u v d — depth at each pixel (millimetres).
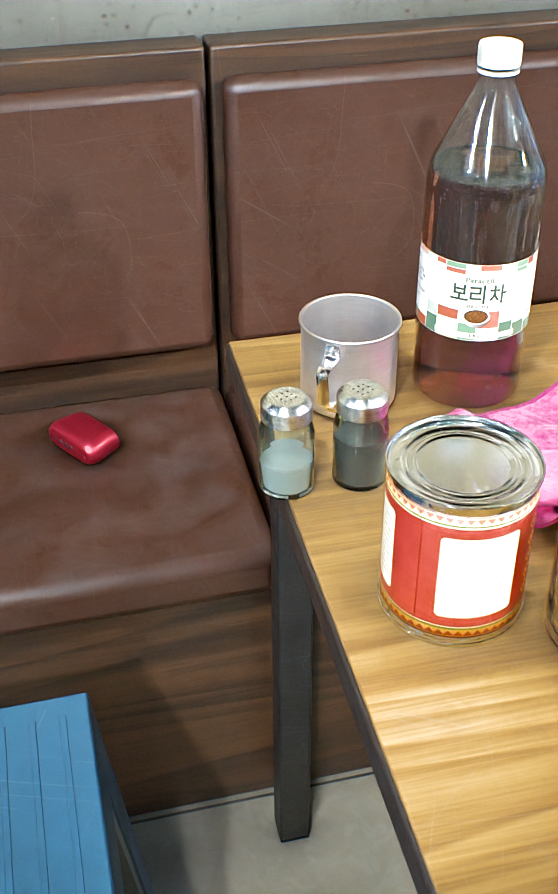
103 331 1398
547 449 914
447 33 1322
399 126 1336
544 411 962
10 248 1307
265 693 1396
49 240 1312
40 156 1253
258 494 1372
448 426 747
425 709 695
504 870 603
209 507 1293
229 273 1410
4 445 1398
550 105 1367
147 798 1458
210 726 1407
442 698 703
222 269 1430
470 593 711
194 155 1295
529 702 699
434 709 695
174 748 1415
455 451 726
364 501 867
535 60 1333
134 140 1268
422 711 694
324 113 1304
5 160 1246
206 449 1388
